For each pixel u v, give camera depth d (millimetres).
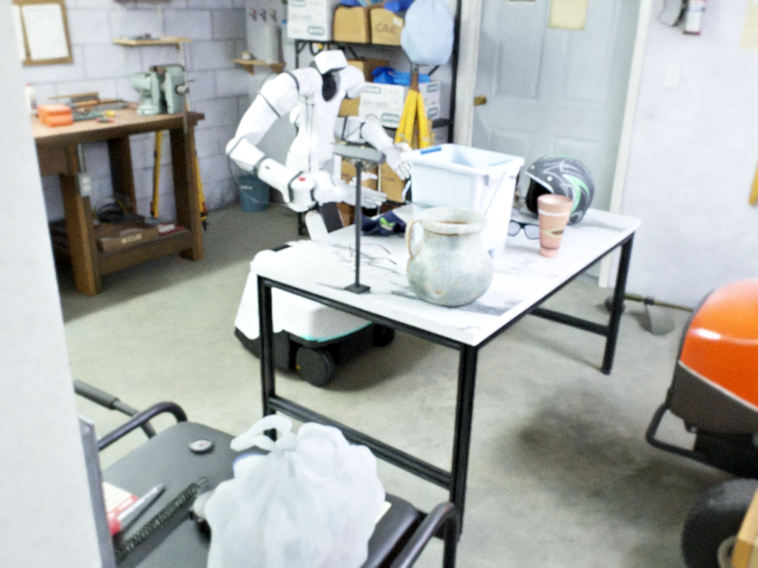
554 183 2683
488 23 4186
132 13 4467
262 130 2613
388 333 3262
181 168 4139
